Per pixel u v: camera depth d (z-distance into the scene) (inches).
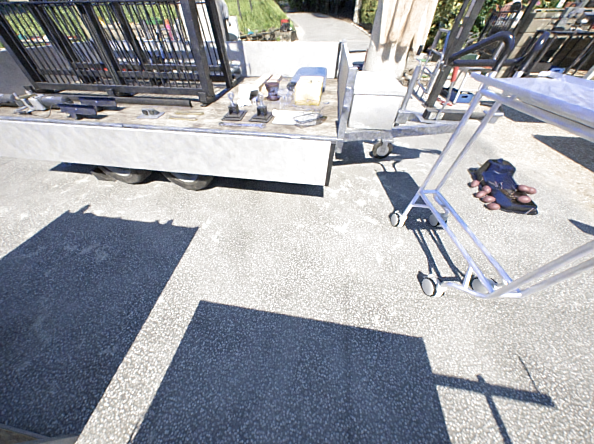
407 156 85.20
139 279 46.18
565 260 23.92
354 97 54.00
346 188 69.81
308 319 39.89
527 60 31.38
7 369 34.53
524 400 31.36
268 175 52.79
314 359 35.26
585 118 19.70
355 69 34.75
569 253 23.56
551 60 160.40
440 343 36.85
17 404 31.41
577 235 54.47
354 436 28.80
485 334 37.83
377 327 38.80
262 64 86.02
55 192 69.27
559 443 28.21
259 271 47.43
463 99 133.12
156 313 40.88
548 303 41.79
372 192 68.16
